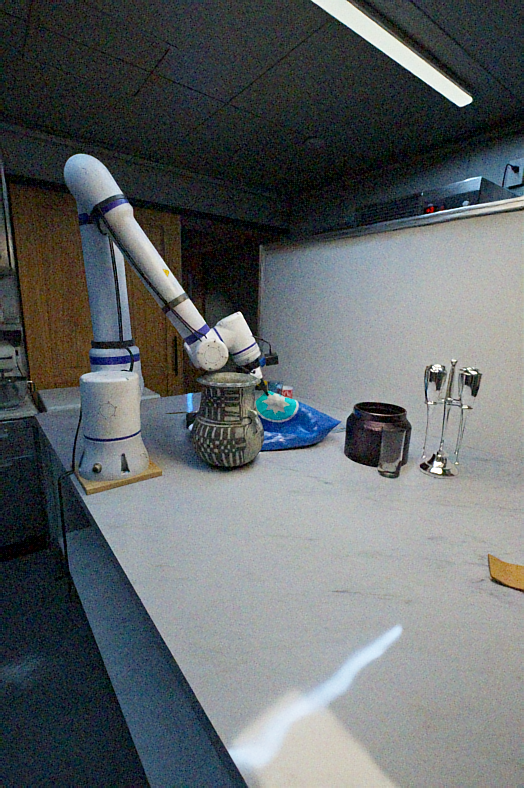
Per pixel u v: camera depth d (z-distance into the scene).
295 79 1.603
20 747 1.149
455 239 1.381
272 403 1.372
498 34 1.311
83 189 0.940
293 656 0.541
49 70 1.594
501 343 1.299
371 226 1.622
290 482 1.084
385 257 1.618
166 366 2.791
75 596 1.747
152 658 1.211
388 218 1.748
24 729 1.198
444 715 0.468
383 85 1.627
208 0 1.204
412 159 2.286
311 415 1.359
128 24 1.316
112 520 0.867
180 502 0.955
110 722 1.225
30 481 1.881
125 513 0.897
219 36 1.363
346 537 0.829
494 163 1.952
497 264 1.282
